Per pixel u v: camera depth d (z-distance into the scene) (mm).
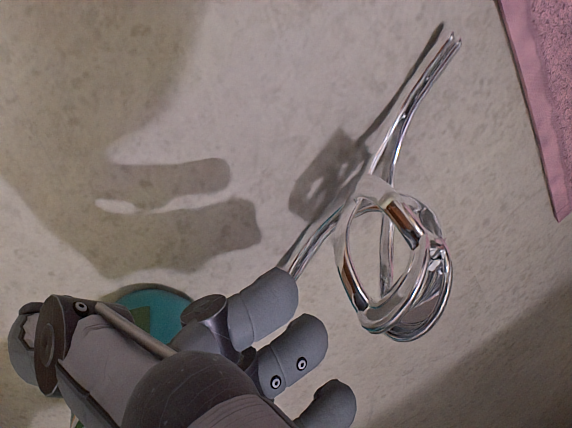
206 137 181
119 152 183
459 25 161
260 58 166
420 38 164
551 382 311
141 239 204
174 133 179
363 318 153
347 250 164
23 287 218
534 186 202
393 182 177
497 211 208
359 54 166
